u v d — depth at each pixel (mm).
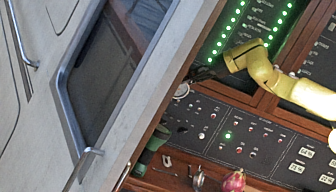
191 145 2867
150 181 2541
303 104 2213
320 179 3125
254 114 2884
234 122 2872
